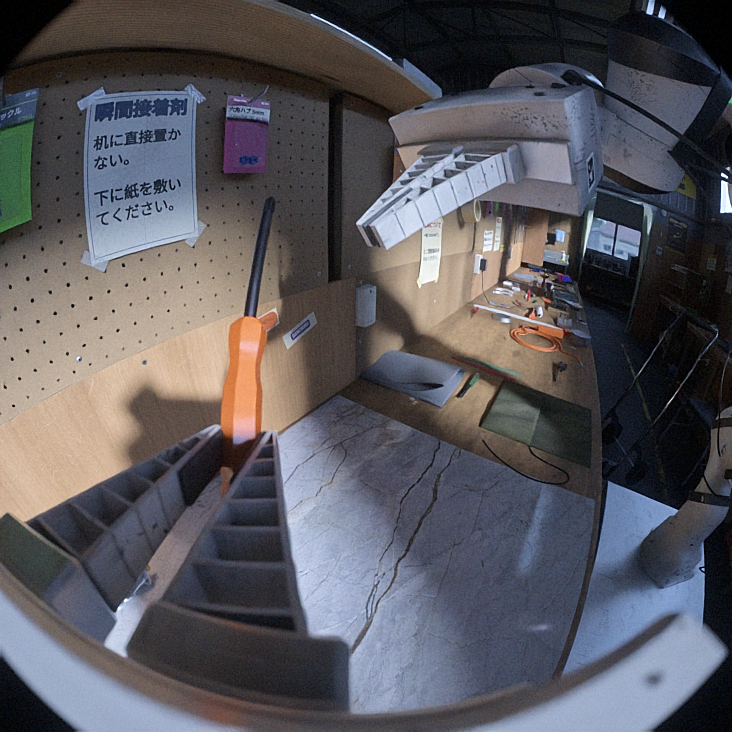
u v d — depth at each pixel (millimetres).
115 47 104
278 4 142
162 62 165
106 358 272
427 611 279
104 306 254
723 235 1418
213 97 249
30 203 123
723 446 246
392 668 212
